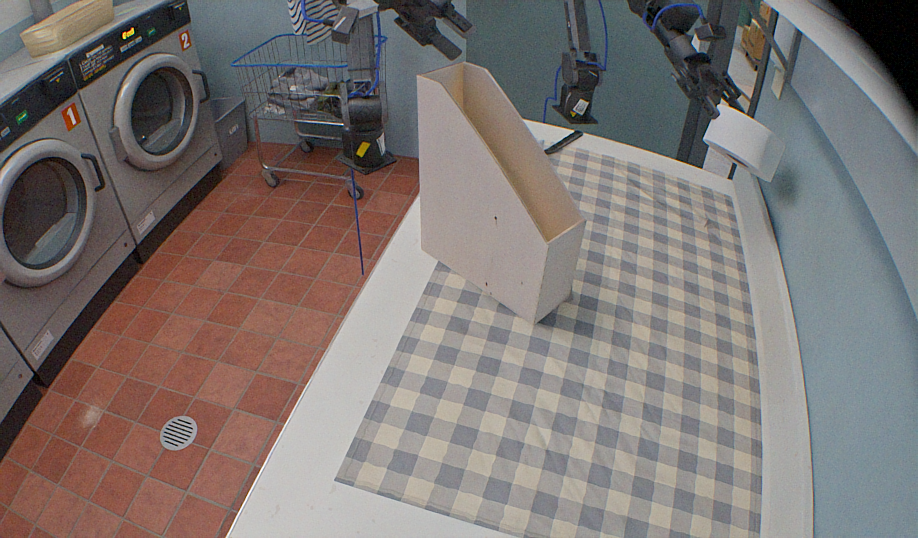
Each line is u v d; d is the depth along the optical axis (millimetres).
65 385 1929
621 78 1693
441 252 850
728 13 1259
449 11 526
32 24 1746
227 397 1839
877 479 387
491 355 763
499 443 689
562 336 776
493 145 726
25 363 1741
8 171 1332
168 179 2163
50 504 1658
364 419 719
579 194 967
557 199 703
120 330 2055
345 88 902
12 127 1294
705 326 778
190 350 1965
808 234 634
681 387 719
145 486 1677
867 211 440
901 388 364
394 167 2529
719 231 909
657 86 1648
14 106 1260
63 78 1363
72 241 1745
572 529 623
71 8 1499
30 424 1845
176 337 2005
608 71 1693
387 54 2121
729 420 685
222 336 1988
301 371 1877
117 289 2149
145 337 2021
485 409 717
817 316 591
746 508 614
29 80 1264
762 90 829
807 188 633
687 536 604
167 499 1649
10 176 1345
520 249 708
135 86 1685
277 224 2330
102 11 1469
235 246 2269
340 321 1987
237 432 1764
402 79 2215
